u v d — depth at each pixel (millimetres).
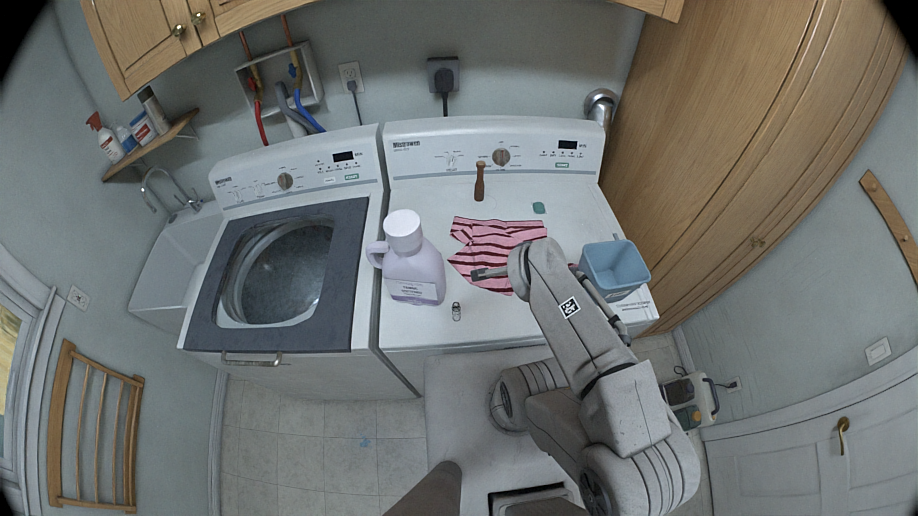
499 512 367
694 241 722
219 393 1318
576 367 194
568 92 864
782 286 778
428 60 720
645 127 775
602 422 162
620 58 726
